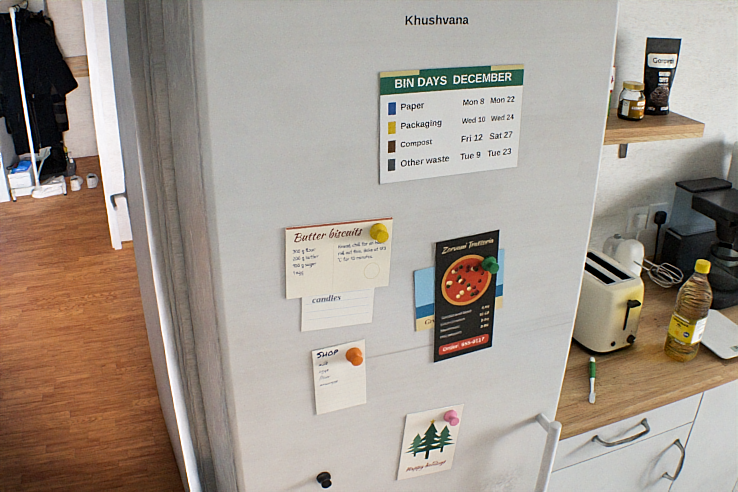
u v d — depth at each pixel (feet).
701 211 6.021
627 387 5.002
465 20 2.688
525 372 3.658
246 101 2.529
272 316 2.955
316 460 3.400
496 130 2.950
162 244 5.420
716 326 5.682
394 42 2.630
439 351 3.358
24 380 9.670
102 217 15.655
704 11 5.826
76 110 19.362
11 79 15.492
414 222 3.005
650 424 5.222
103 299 12.052
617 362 5.320
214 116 2.510
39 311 11.584
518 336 3.521
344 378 3.225
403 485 3.708
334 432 3.359
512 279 3.341
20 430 8.609
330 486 3.516
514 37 2.796
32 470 7.916
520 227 3.223
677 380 5.057
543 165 3.121
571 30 2.875
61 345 10.605
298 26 2.476
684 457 5.417
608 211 6.389
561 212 3.276
